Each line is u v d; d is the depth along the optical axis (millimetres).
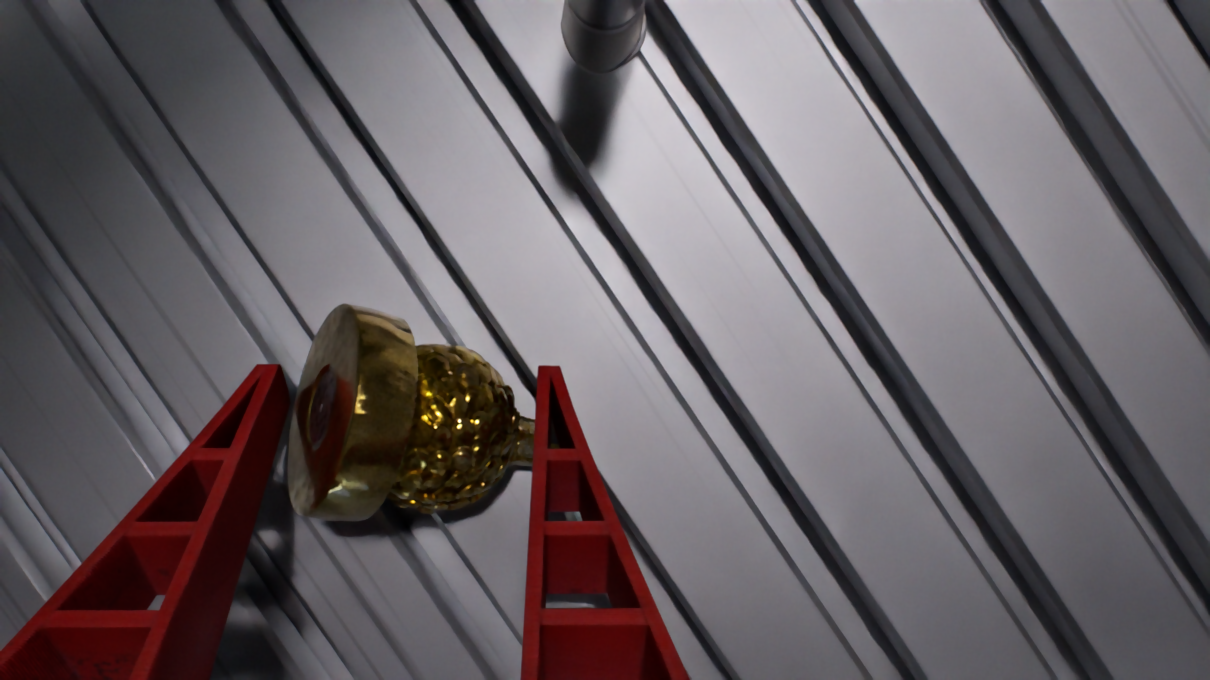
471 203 183
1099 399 190
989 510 190
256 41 188
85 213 181
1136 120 185
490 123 182
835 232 184
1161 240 194
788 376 185
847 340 197
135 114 193
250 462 152
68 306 190
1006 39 186
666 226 184
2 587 182
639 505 185
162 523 136
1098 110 187
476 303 195
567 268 183
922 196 186
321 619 184
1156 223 192
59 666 126
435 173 182
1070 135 197
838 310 197
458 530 184
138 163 182
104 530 182
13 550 182
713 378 195
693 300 184
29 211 193
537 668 118
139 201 181
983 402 186
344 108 194
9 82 180
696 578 185
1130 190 193
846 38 194
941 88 184
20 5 180
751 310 184
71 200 181
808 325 185
